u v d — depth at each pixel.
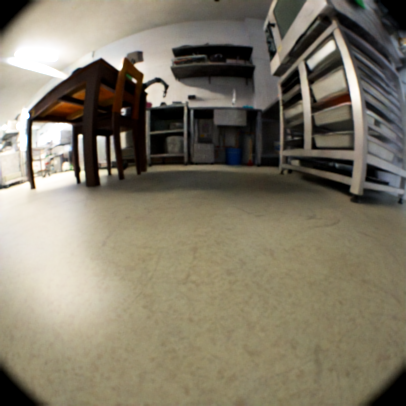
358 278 0.097
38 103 0.511
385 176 0.518
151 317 0.093
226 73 1.957
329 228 0.226
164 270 0.153
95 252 0.168
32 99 2.111
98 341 0.059
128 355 0.056
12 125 1.211
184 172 1.125
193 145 2.013
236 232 0.239
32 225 0.203
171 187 0.587
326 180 0.970
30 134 0.609
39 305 0.059
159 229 0.248
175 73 1.940
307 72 0.528
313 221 0.263
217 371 0.052
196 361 0.060
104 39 1.555
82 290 0.102
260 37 1.574
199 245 0.204
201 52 1.755
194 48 1.633
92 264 0.144
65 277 0.110
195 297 0.119
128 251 0.181
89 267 0.137
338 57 0.253
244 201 0.405
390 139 0.295
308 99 0.601
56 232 0.199
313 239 0.199
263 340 0.072
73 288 0.100
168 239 0.218
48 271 0.107
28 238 0.153
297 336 0.067
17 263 0.088
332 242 0.181
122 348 0.060
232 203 0.388
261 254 0.179
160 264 0.162
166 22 1.586
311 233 0.218
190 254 0.184
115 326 0.077
